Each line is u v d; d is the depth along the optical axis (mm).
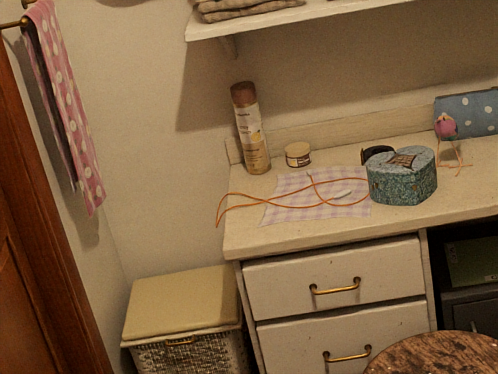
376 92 2202
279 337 1993
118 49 2167
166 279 2363
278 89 2205
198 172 2314
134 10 2121
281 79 2193
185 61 2177
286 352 2012
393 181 1878
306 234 1874
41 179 1863
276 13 1875
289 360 2022
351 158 2174
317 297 1942
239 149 2265
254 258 2085
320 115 2234
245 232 1938
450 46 2143
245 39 2149
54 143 2039
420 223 1847
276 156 2272
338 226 1877
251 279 1924
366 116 2216
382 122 2222
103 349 2081
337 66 2174
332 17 2118
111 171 2318
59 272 1923
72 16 2131
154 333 2156
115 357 2227
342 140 2247
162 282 2352
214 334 2153
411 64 2167
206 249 2419
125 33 2148
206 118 2245
